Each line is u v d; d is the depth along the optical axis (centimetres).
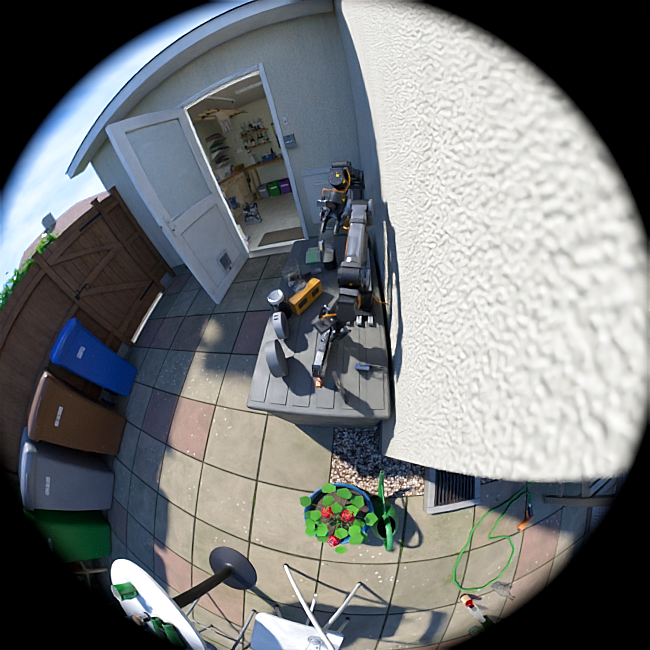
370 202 53.5
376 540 64.3
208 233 162.7
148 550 54.2
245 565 58.8
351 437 104.1
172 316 204.6
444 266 25.6
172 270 261.7
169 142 85.5
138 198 149.5
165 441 115.9
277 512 82.6
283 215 304.0
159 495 88.2
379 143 51.3
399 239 52.3
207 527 75.9
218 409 127.5
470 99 6.5
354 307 52.2
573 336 5.2
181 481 96.2
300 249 121.7
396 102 23.2
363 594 41.5
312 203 153.6
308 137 116.2
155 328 200.4
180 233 129.0
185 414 128.3
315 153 128.9
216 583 38.4
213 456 107.1
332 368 71.6
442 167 18.4
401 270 54.3
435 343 31.1
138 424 127.1
